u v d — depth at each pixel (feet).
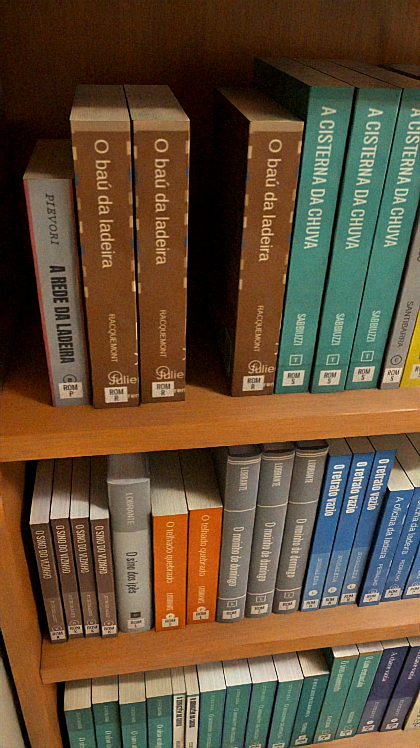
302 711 2.588
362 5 1.883
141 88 1.525
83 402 1.544
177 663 2.069
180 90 1.934
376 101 1.239
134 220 1.332
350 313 1.513
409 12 1.915
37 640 1.963
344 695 2.569
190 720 2.468
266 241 1.376
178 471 1.952
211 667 2.452
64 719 2.564
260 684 2.417
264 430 1.552
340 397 1.627
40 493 1.828
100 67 1.861
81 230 1.277
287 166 1.289
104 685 2.373
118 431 1.478
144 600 2.010
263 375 1.583
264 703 2.505
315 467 1.795
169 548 1.873
